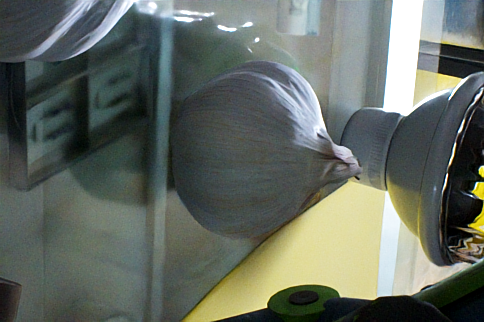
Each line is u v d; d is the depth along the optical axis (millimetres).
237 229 368
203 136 358
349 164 370
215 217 367
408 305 191
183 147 364
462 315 195
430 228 450
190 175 365
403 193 461
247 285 446
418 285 3737
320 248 495
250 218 365
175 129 370
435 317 191
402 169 461
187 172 366
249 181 357
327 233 498
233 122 357
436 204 446
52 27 259
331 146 366
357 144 482
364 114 487
